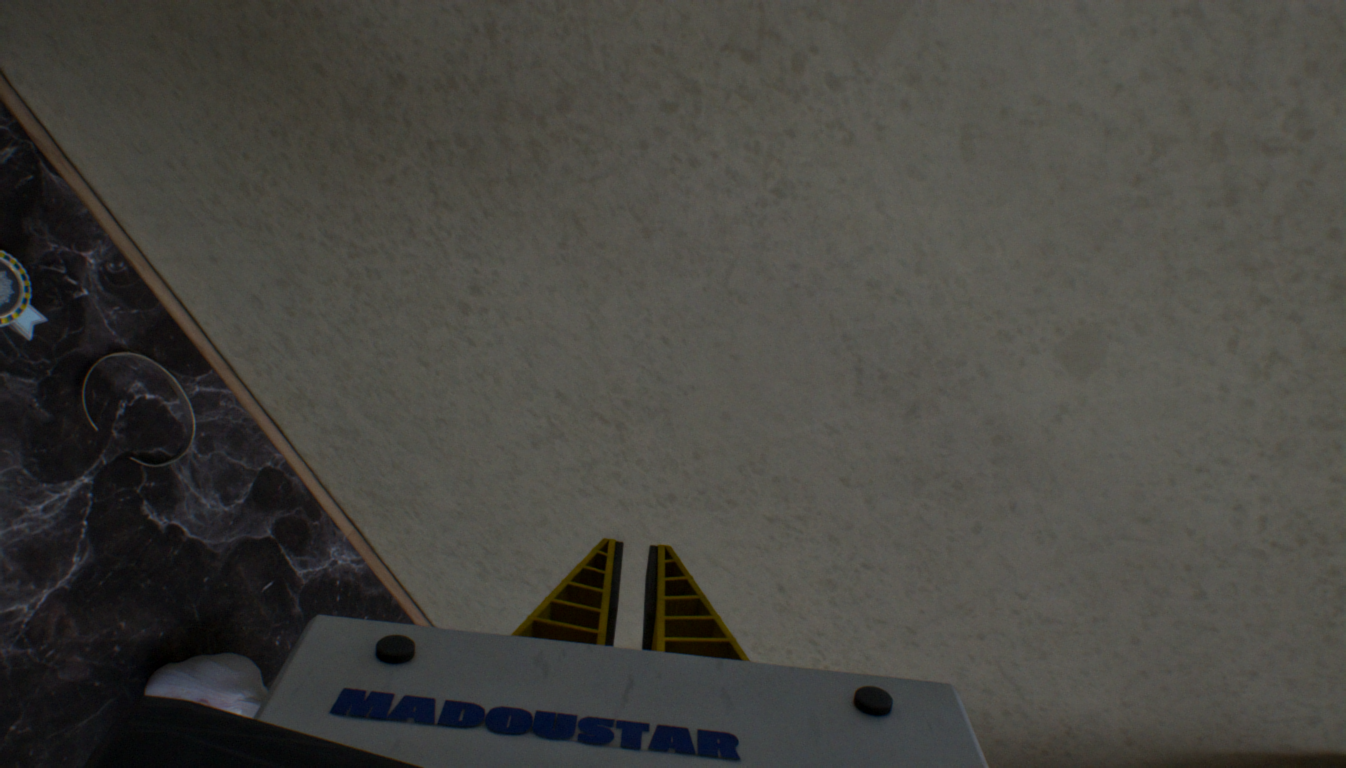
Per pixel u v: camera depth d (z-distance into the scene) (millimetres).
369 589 686
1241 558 448
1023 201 389
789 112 402
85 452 559
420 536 672
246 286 586
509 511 621
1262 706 494
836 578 550
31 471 537
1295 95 334
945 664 559
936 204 402
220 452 617
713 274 461
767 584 574
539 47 425
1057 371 427
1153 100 351
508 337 533
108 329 575
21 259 544
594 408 541
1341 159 340
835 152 405
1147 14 336
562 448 569
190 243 581
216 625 604
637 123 430
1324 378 387
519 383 551
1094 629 505
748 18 386
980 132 379
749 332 473
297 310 582
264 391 640
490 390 562
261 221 549
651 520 578
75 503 552
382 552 700
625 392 526
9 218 542
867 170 404
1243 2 324
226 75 497
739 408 504
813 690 190
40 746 527
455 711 173
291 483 651
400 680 179
